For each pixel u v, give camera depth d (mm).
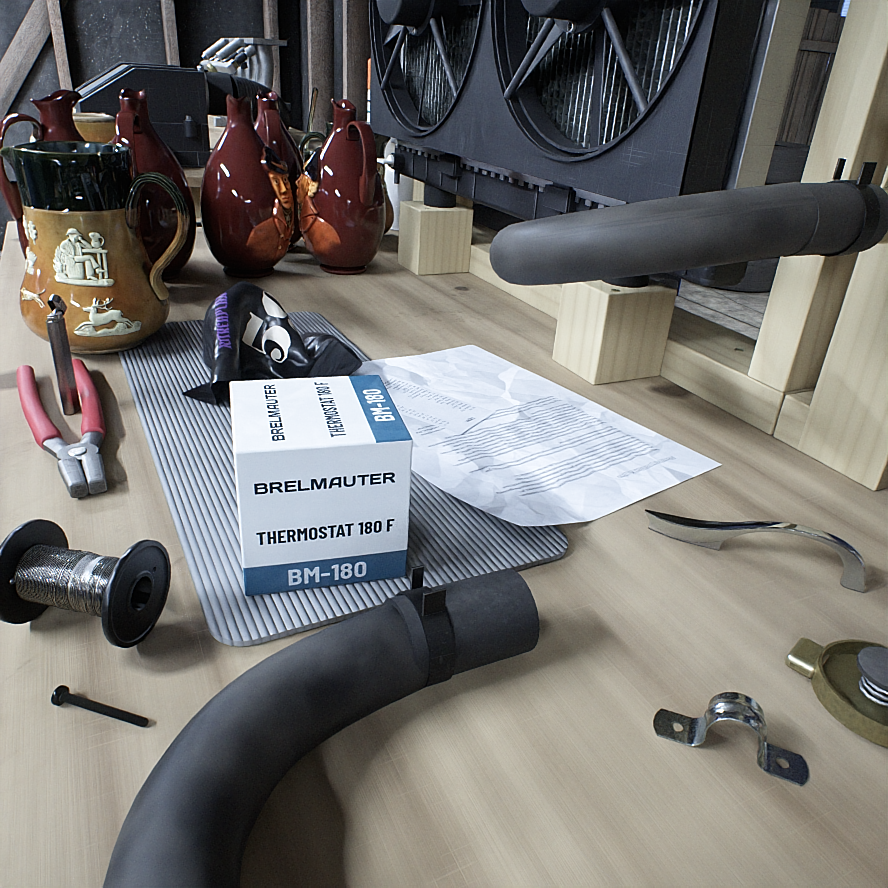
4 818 262
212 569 389
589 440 564
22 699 310
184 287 866
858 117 491
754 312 3891
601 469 523
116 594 319
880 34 470
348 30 2402
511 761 298
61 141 632
